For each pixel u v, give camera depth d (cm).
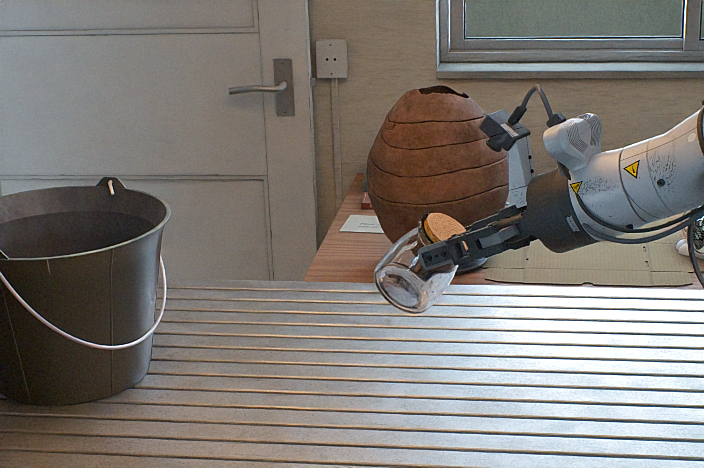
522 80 308.6
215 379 186.9
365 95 315.7
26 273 170.1
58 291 172.0
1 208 194.1
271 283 221.9
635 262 255.7
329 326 204.5
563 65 309.2
